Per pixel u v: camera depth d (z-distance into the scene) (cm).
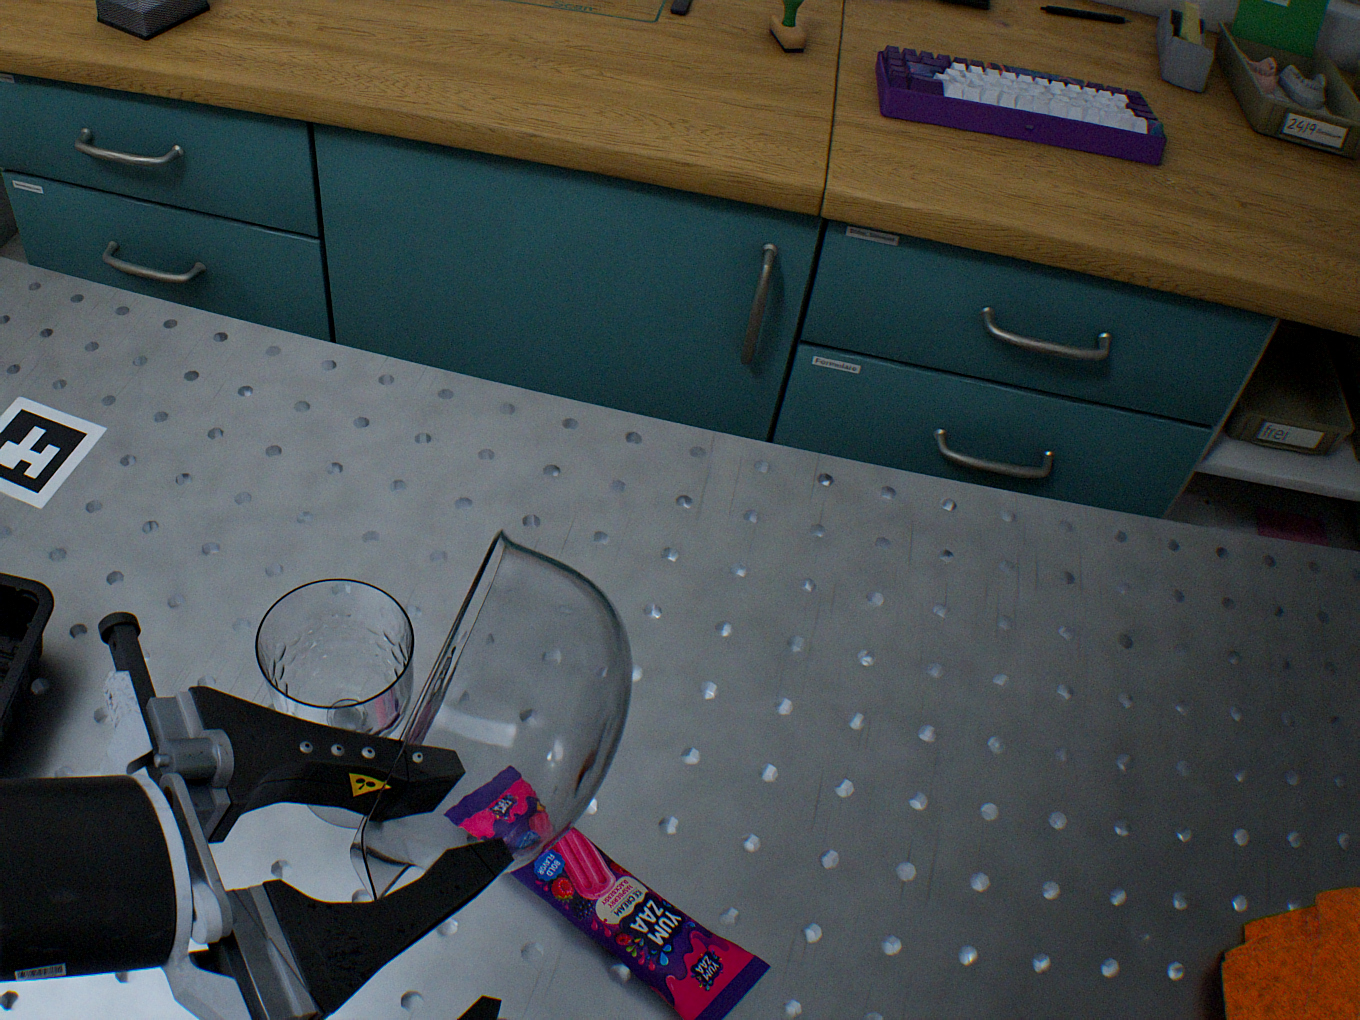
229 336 92.6
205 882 23.4
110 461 81.6
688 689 63.0
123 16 120.1
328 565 73.1
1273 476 89.1
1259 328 79.5
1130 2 118.1
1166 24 107.1
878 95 102.3
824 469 76.4
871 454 108.0
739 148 96.0
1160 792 50.2
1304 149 91.7
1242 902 42.3
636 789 57.8
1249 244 79.8
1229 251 79.3
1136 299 84.5
